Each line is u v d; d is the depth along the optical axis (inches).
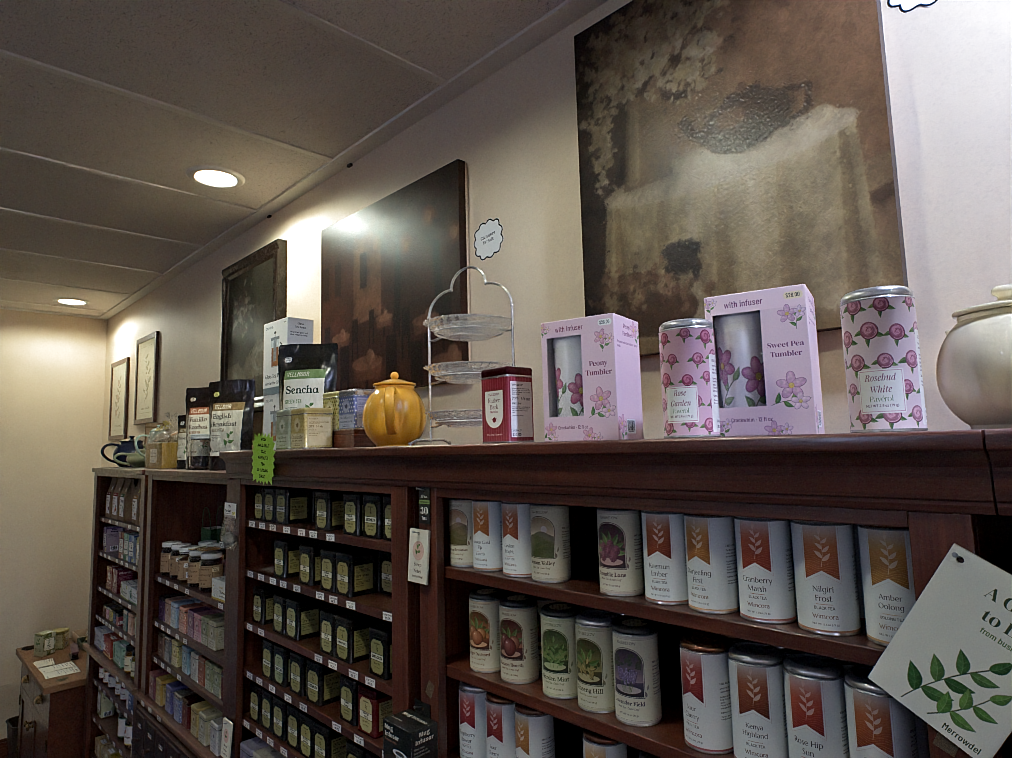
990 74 34.93
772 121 42.10
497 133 64.05
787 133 41.34
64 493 167.60
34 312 166.84
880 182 37.22
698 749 33.03
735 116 44.02
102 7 54.42
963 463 23.88
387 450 50.27
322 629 61.42
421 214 70.13
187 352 128.00
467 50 61.62
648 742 34.61
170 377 134.91
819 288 39.35
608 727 36.52
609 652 38.47
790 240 40.80
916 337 26.40
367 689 55.28
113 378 168.14
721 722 32.84
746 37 43.76
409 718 46.73
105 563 128.42
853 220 38.16
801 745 29.55
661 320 47.35
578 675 39.13
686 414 32.01
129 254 121.83
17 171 85.14
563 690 40.24
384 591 59.52
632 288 49.39
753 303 33.57
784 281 40.93
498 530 46.02
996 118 34.63
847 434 26.30
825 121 39.66
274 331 86.20
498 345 62.17
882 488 25.92
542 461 39.14
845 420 39.23
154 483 101.38
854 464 26.60
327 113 72.58
